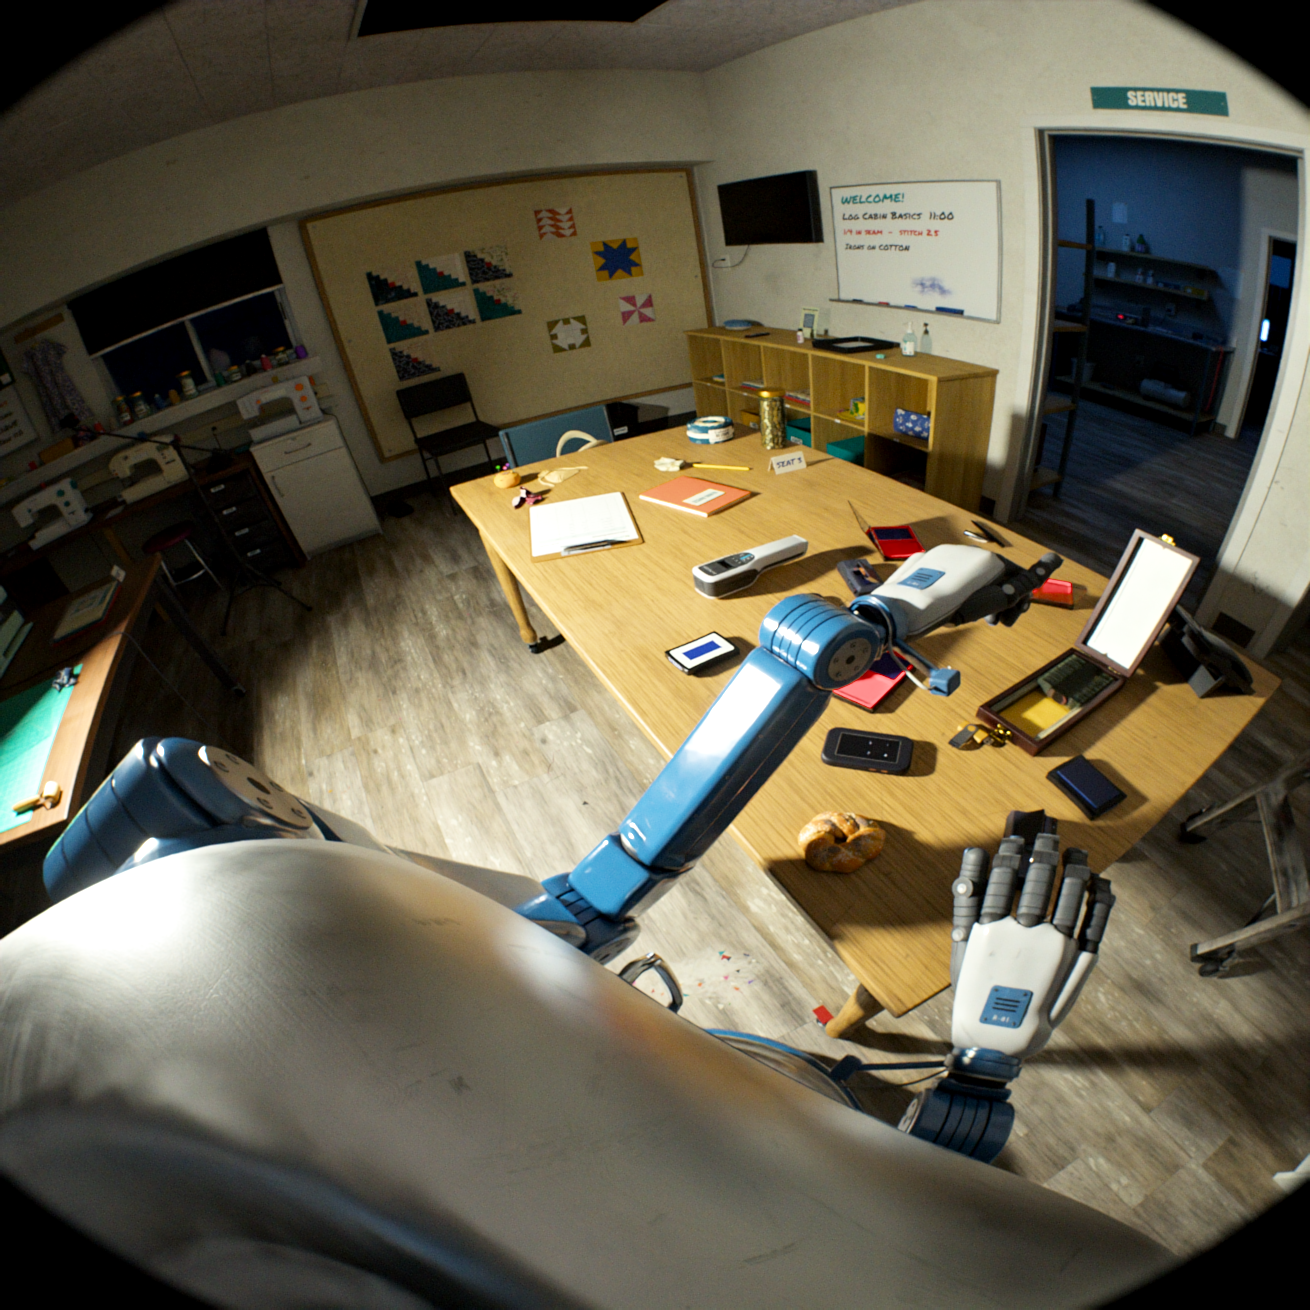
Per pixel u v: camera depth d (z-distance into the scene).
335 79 1.499
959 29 1.100
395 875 0.140
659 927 1.304
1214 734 0.680
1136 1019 0.886
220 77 1.078
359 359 2.941
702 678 0.922
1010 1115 0.310
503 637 2.299
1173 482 2.893
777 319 3.233
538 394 3.562
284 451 2.684
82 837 0.187
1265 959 0.878
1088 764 0.673
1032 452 2.346
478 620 2.413
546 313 3.231
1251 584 1.622
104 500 2.688
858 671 0.538
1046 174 1.428
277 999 0.079
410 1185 0.051
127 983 0.073
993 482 2.567
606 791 1.658
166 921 0.091
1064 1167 0.651
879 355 2.388
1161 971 0.960
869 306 2.599
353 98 1.747
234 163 1.742
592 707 1.938
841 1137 0.082
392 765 1.812
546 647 2.218
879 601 0.556
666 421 4.100
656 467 1.632
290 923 0.099
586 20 1.371
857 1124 0.094
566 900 0.595
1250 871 1.083
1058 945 0.379
